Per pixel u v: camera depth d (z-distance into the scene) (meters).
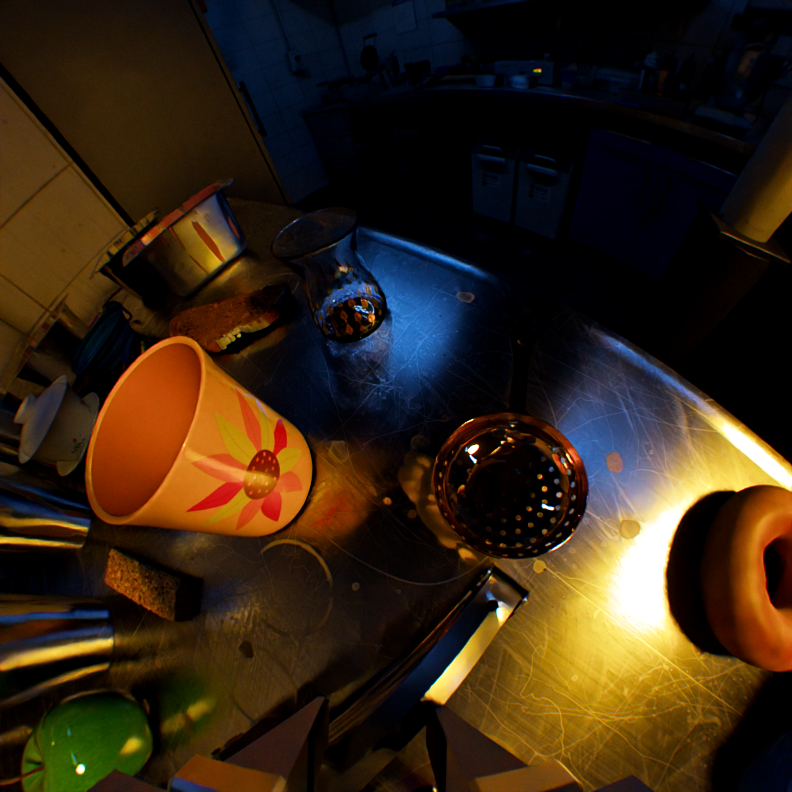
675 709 0.062
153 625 0.134
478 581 0.115
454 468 0.149
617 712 0.072
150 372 0.117
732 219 0.218
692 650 0.074
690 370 0.959
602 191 0.980
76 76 0.198
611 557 0.113
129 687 0.108
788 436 0.664
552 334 0.184
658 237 0.922
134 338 0.323
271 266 0.303
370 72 1.466
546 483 0.136
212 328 0.249
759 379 0.823
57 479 0.231
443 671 0.082
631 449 0.136
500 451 0.154
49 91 0.182
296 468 0.147
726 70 0.335
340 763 0.054
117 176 0.380
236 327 0.232
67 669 0.084
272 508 0.131
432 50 1.218
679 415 0.136
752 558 0.066
